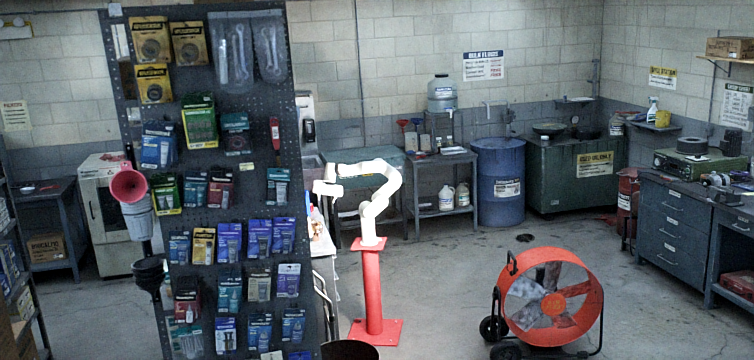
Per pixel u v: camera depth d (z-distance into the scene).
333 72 6.263
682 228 4.842
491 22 6.515
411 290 5.232
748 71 4.960
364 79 6.362
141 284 2.544
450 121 6.719
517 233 6.358
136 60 2.417
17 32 5.435
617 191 6.736
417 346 4.388
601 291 4.020
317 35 6.122
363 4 6.145
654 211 5.155
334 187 4.158
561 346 4.301
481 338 4.450
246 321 2.843
